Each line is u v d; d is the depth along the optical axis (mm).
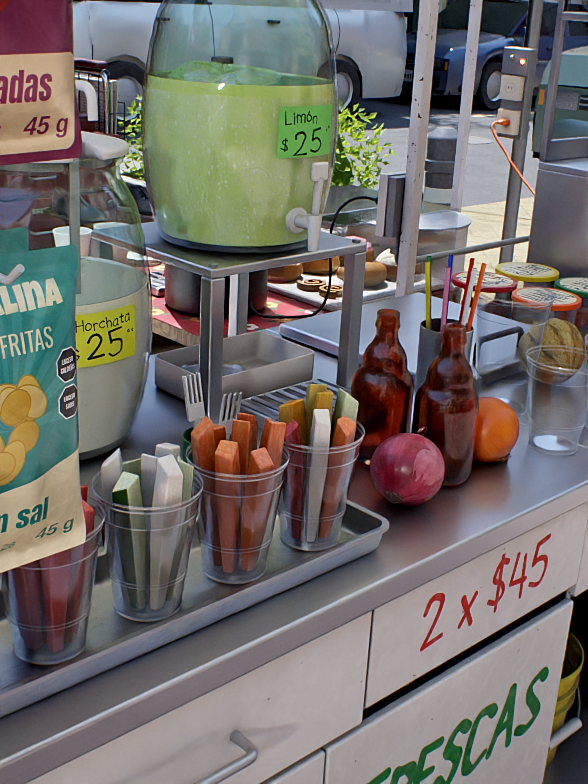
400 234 1980
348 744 1079
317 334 1654
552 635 1330
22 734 781
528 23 3144
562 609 1329
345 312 1466
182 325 1935
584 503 1289
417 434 1156
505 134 3249
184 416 1373
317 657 998
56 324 564
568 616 1346
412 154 1918
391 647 1085
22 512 576
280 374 1460
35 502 579
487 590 1187
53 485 587
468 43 3006
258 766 984
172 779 905
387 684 1100
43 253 559
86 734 800
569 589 1351
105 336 1163
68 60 523
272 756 995
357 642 1036
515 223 3363
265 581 945
